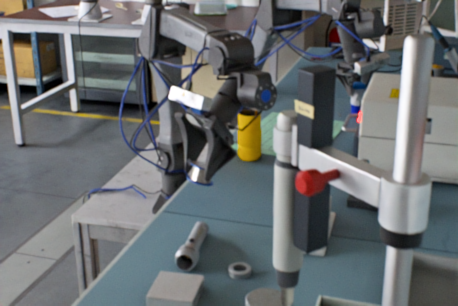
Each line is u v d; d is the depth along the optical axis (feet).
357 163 2.106
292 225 2.438
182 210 4.259
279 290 3.393
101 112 14.422
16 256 8.690
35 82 15.377
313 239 2.347
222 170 4.869
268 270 3.574
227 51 4.078
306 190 2.058
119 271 3.576
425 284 3.411
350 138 5.482
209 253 3.748
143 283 3.464
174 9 4.612
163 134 4.948
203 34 4.271
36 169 11.454
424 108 1.835
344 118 5.968
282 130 2.327
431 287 3.385
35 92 15.924
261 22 6.205
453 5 13.952
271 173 4.810
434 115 4.445
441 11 14.066
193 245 3.608
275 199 2.443
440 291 3.350
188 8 4.725
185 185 4.624
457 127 4.425
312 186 2.050
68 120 13.928
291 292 2.581
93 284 3.476
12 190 10.647
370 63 5.467
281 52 13.638
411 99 1.822
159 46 4.709
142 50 4.815
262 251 3.764
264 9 6.137
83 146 12.483
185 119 4.170
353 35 5.390
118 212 4.960
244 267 3.590
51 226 9.469
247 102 4.068
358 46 5.671
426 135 4.508
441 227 4.016
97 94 14.636
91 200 5.159
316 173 2.069
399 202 1.902
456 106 4.402
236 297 3.337
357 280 3.475
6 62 11.913
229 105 4.159
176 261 3.547
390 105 4.514
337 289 3.397
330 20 14.005
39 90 15.407
